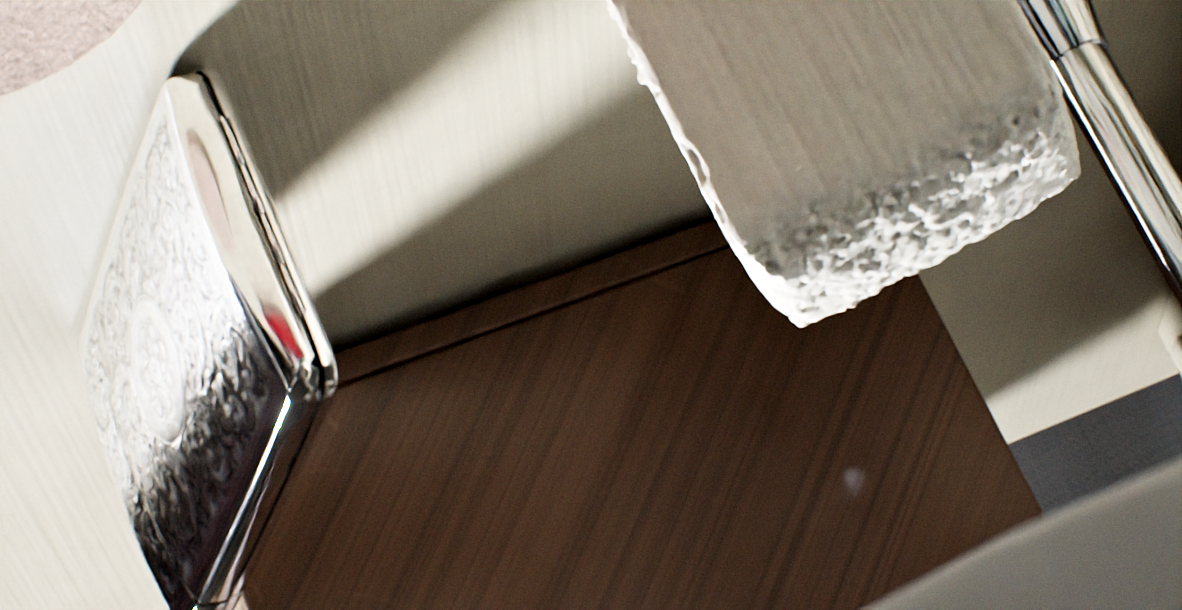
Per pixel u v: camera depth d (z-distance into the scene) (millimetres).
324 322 599
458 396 600
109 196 520
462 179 569
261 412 474
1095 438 1047
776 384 605
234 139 482
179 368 499
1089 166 694
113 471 544
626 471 595
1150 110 679
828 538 590
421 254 590
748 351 608
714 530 590
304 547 584
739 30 409
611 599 582
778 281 402
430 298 609
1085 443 1047
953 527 593
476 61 531
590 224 610
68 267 536
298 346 466
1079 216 719
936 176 397
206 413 493
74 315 552
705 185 404
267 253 473
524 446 596
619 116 573
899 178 397
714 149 404
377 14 503
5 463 595
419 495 590
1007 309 755
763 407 603
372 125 536
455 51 525
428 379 601
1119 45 640
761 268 401
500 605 580
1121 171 498
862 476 597
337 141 536
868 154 398
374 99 528
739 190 402
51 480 611
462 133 553
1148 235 495
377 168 551
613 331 609
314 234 564
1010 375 801
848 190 398
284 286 471
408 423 597
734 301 613
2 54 460
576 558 586
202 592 520
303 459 484
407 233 579
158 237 498
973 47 399
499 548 586
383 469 592
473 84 538
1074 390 834
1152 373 850
